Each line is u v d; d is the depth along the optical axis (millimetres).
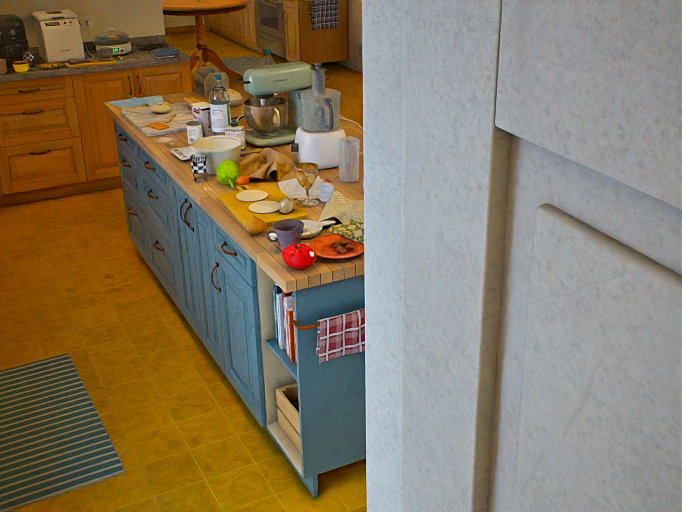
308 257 2671
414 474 679
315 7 9162
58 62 5739
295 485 3106
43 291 4609
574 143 413
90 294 4564
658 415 399
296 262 2665
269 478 3145
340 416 2955
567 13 401
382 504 877
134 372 3836
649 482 415
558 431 482
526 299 501
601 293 423
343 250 2791
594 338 435
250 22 10534
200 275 3654
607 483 447
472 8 477
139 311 4374
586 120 401
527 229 487
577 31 396
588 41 390
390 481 846
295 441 3099
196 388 3706
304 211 3166
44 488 3115
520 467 530
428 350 612
